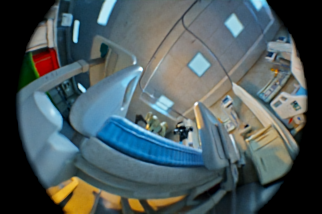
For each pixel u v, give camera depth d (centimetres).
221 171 18.7
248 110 81.6
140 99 246.1
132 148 11.1
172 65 172.0
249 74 92.9
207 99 197.7
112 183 5.0
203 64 150.4
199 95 211.6
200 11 56.3
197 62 151.6
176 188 8.8
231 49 96.3
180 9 63.9
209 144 14.8
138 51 145.5
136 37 120.8
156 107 267.5
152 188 7.4
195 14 65.1
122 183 5.9
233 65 120.3
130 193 6.3
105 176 5.3
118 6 57.9
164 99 246.7
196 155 17.8
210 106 211.0
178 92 220.5
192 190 10.0
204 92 200.9
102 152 6.8
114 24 90.5
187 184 10.3
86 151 5.2
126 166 7.5
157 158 11.9
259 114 46.6
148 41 127.0
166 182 8.1
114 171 5.9
